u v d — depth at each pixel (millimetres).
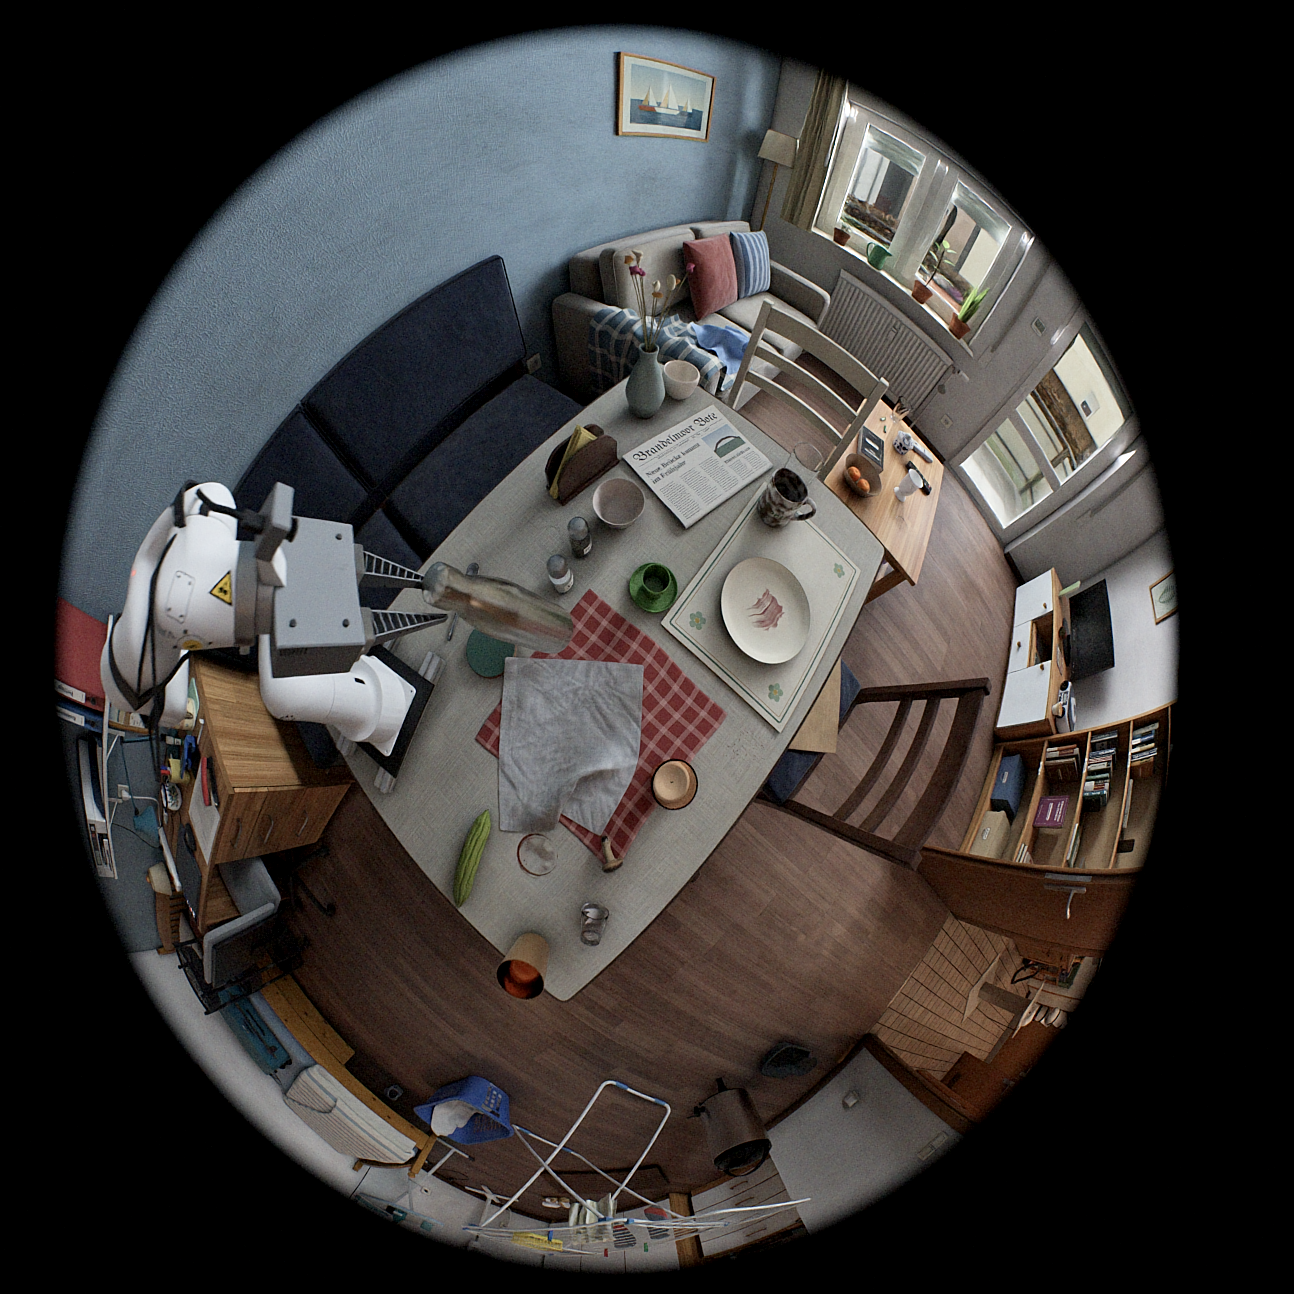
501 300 863
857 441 1149
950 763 465
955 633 1424
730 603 630
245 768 656
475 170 410
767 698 606
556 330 1214
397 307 679
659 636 631
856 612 647
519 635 440
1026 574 1428
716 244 976
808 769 855
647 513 682
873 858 1196
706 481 691
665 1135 822
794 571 658
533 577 652
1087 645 667
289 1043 498
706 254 984
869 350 1500
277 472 634
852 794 672
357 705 449
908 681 1366
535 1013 1055
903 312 1098
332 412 688
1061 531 916
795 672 616
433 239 561
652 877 545
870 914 1133
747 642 616
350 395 703
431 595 327
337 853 1170
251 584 159
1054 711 803
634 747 590
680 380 746
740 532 673
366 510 1124
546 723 597
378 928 1105
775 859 1215
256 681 949
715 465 703
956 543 1554
